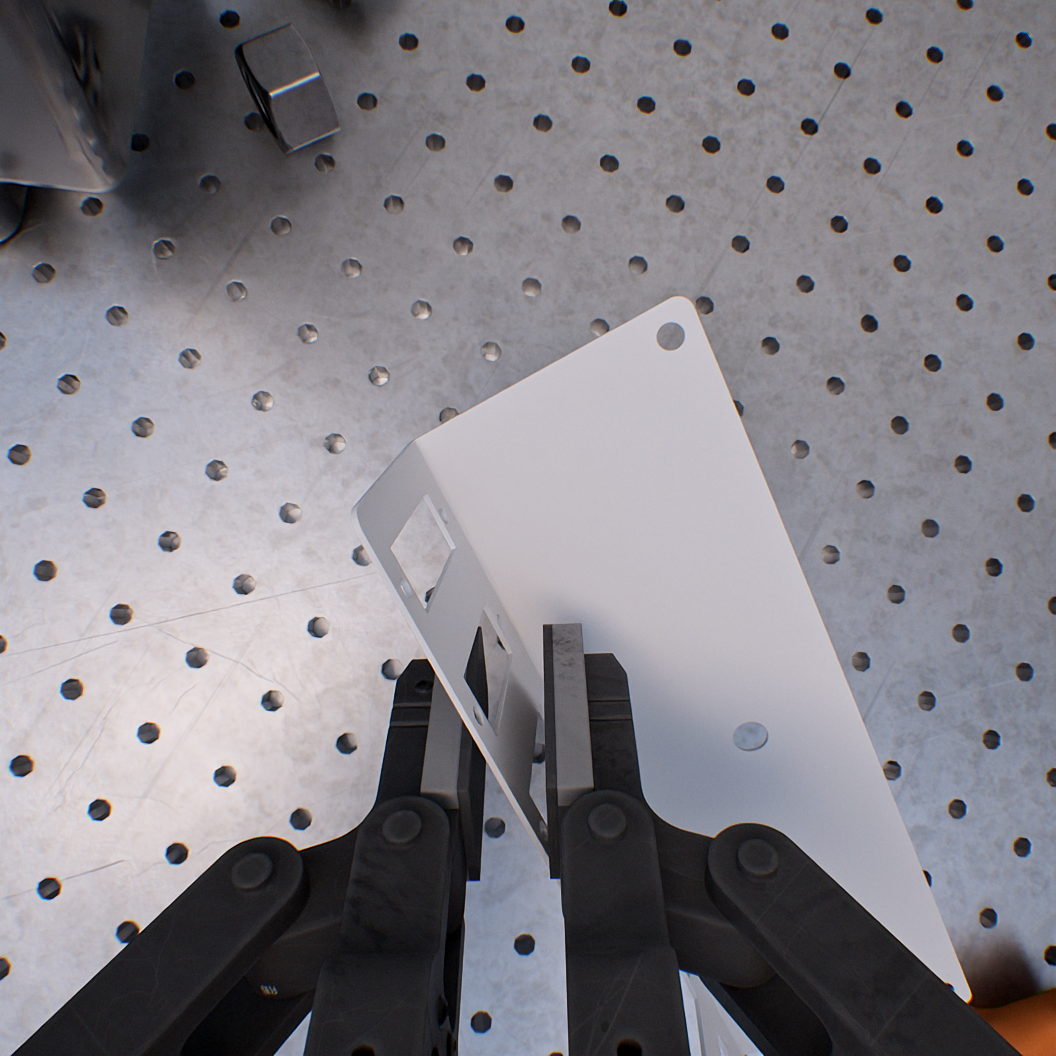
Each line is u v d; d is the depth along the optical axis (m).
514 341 0.270
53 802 0.243
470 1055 0.248
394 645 0.257
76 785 0.244
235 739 0.250
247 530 0.256
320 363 0.263
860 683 0.272
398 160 0.272
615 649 0.169
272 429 0.260
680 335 0.276
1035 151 0.297
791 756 0.175
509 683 0.151
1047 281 0.293
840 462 0.278
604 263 0.276
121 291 0.259
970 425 0.284
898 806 0.269
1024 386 0.288
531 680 0.165
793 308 0.281
